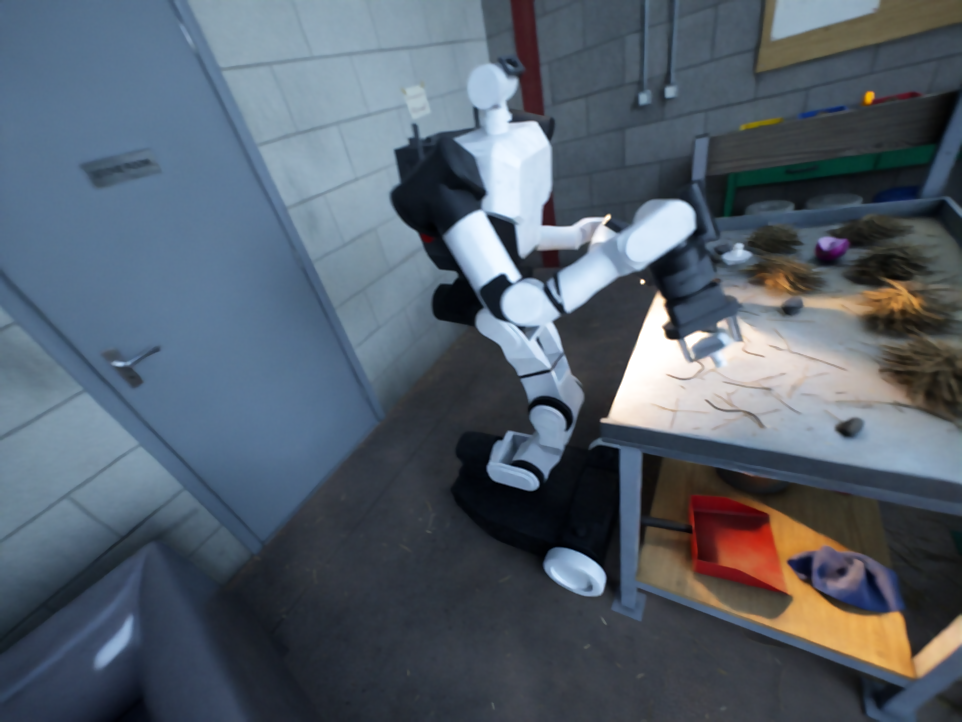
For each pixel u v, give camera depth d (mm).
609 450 1479
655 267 661
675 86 2455
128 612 937
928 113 1111
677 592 1074
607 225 1085
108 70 1211
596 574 1220
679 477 1350
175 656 761
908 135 1153
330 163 1902
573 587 1331
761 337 936
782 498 1203
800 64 2181
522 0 2605
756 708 1011
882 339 833
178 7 1324
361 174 2066
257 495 1815
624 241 624
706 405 812
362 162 2061
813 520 1130
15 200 1090
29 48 1075
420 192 704
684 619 1204
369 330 2260
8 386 1123
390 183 2245
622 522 1003
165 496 1496
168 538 1524
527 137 816
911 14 1901
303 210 1816
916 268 956
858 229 1156
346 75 1912
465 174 680
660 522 1167
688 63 2398
